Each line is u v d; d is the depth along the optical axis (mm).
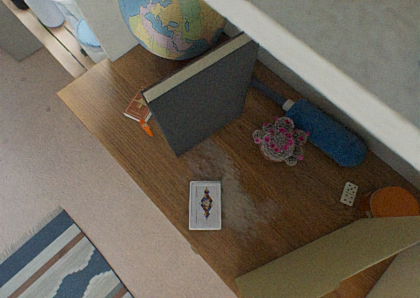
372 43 130
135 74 614
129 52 634
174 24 395
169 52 449
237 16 153
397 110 118
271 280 368
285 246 491
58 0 605
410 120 117
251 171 538
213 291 1174
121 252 1228
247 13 145
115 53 610
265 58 602
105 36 555
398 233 330
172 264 1211
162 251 1229
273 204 516
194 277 1193
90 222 1272
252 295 341
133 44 632
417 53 128
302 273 340
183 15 387
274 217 508
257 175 535
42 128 1434
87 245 1233
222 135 564
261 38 151
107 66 621
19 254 1221
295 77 568
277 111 582
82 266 1204
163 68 598
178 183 530
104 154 1385
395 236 324
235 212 511
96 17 507
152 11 383
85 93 597
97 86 603
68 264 1207
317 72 136
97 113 581
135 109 568
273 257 484
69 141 1409
